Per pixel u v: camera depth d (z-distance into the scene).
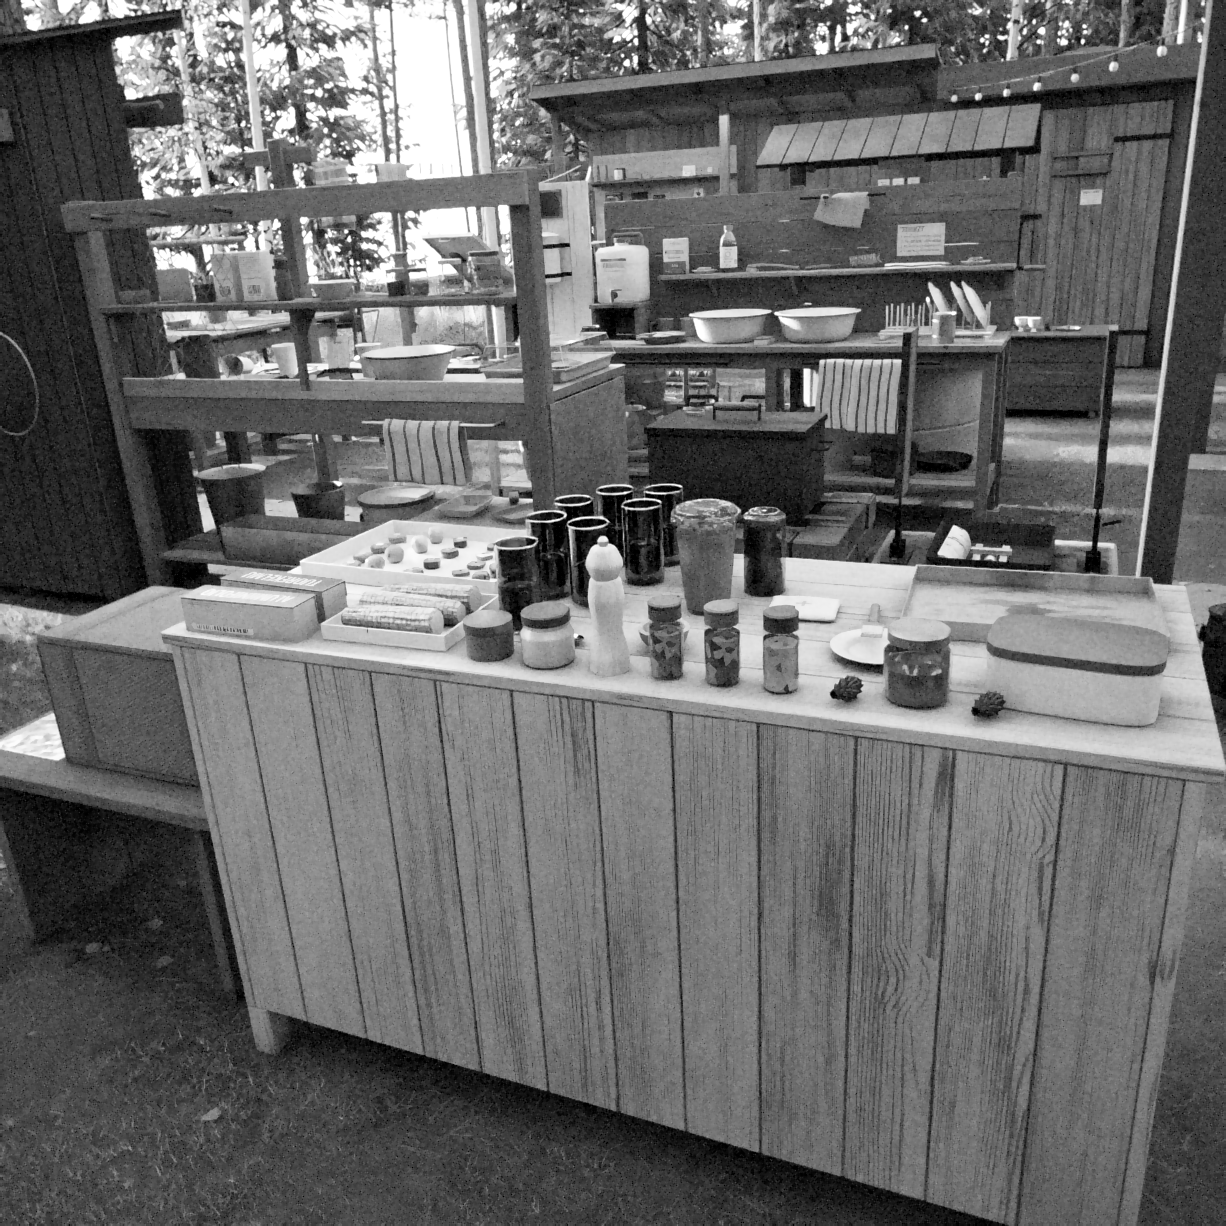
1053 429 6.518
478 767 1.477
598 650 1.383
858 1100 1.417
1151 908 1.170
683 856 1.392
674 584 1.714
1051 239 8.453
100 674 1.949
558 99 9.457
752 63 8.654
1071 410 7.050
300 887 1.708
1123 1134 1.280
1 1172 1.683
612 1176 1.617
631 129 10.118
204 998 2.044
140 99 4.132
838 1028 1.390
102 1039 1.953
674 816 1.380
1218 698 2.914
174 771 1.961
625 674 1.388
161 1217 1.589
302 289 5.296
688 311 5.179
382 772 1.551
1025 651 1.205
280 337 6.622
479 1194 1.600
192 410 3.827
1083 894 1.195
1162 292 8.354
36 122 3.668
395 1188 1.616
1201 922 2.101
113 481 4.099
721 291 5.084
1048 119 8.185
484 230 15.417
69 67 3.765
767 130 9.653
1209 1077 1.735
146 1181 1.652
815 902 1.337
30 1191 1.646
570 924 1.510
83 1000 2.056
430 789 1.526
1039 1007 1.270
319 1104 1.780
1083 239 8.368
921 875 1.266
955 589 1.613
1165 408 3.209
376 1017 1.744
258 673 1.580
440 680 1.451
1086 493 5.073
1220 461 5.555
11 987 2.102
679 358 4.789
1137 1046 1.233
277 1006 1.837
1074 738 1.164
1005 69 8.096
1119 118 8.008
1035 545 3.302
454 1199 1.593
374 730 1.529
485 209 9.720
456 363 3.888
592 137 10.286
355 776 1.575
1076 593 1.570
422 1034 1.720
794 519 3.329
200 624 1.614
